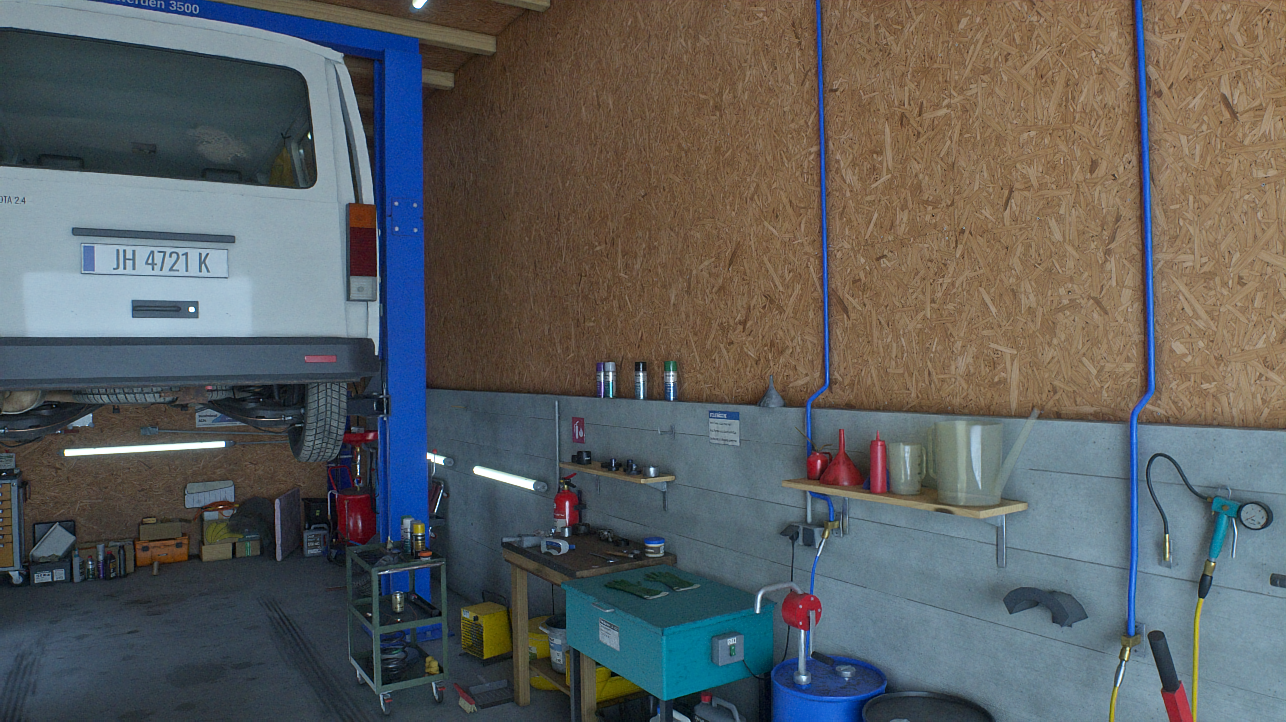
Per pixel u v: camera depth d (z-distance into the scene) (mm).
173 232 3237
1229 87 2065
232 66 3962
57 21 3111
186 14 4941
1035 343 2551
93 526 7664
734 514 3670
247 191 3396
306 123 4440
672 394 4130
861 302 3156
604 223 4793
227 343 3286
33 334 2989
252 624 5882
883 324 3066
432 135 7350
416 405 5629
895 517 2907
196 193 3286
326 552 8080
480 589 6260
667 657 3013
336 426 4144
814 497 3247
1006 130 2620
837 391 3269
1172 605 2117
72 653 5234
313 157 3568
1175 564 2112
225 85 4226
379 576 6425
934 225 2866
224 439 8300
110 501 7745
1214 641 2029
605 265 4790
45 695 4529
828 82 3279
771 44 3559
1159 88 2215
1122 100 2303
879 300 3081
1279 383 1986
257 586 6930
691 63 4054
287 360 3407
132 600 6492
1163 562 2121
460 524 6596
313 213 3545
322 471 8817
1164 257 2218
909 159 2951
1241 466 1977
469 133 6585
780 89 3517
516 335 5859
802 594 2805
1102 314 2369
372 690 4657
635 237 4512
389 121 5544
